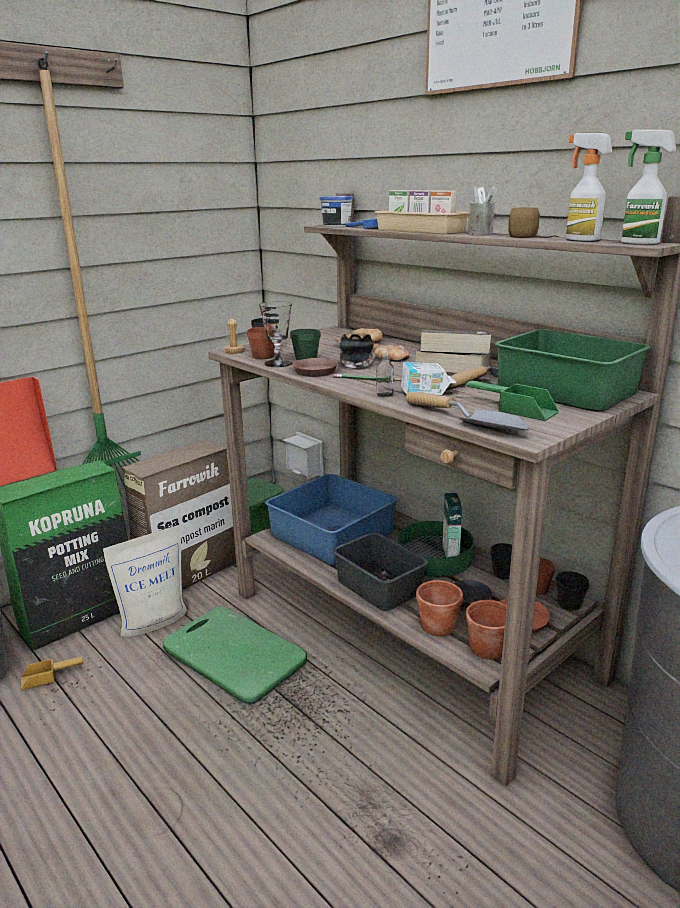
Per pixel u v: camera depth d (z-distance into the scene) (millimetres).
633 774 1391
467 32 1706
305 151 2261
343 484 2311
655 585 1236
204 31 2213
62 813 1528
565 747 1681
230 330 1948
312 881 1372
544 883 1360
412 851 1429
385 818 1503
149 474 2148
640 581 1769
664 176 1470
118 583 2034
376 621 1777
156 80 2151
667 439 1621
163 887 1365
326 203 2023
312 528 2016
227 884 1368
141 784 1598
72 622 2115
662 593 1211
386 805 1534
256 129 2421
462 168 1839
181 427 2565
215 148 2347
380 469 2411
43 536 1982
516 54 1627
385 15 1887
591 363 1401
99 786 1594
